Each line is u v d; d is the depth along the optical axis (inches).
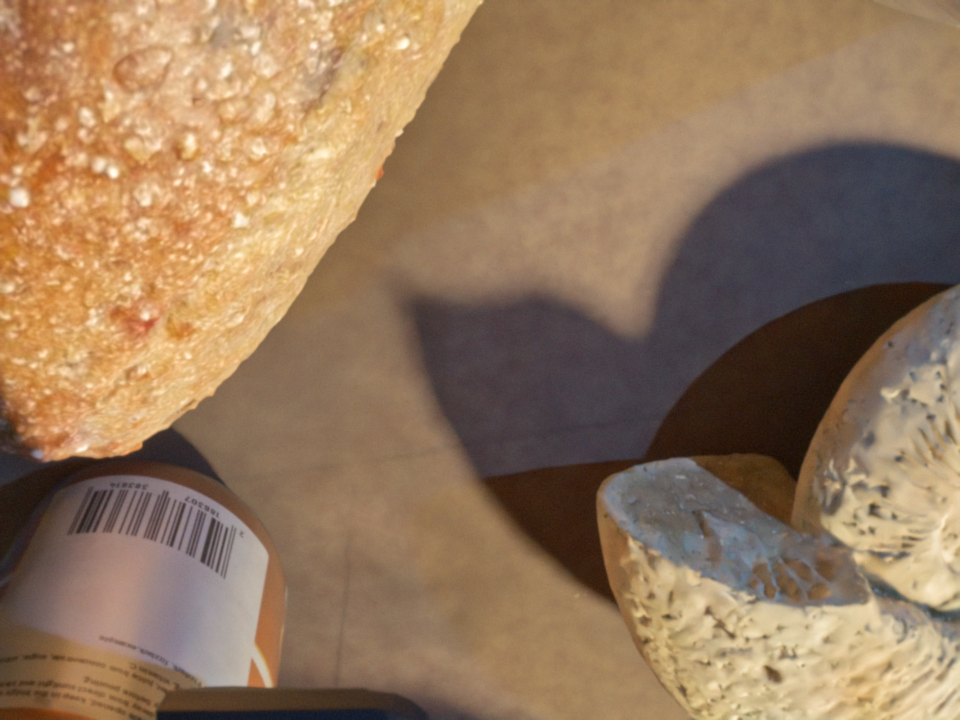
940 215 10.11
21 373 6.94
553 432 10.67
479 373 10.41
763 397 10.67
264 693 4.68
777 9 9.35
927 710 9.95
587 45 9.39
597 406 10.60
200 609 8.43
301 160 6.78
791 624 9.16
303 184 6.94
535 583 11.26
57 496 9.59
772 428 10.79
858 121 9.75
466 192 9.80
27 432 7.39
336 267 9.97
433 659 11.53
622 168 9.80
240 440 10.51
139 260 6.54
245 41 5.97
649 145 9.73
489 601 11.31
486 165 9.72
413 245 9.94
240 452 10.56
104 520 8.97
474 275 10.07
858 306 10.39
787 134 9.76
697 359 10.49
